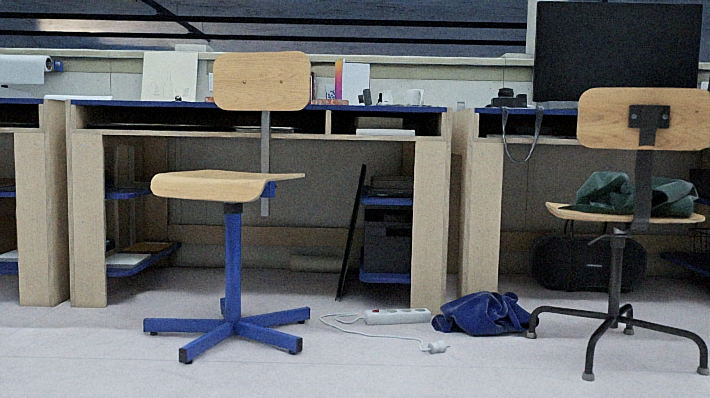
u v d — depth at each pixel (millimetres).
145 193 2417
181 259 2979
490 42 6523
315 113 2532
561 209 1797
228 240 1919
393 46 9044
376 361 1774
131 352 1804
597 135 1634
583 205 1727
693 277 2952
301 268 2898
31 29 8031
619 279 1840
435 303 2243
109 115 2473
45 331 1977
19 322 2064
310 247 2971
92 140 2193
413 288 2238
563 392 1583
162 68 2852
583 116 1645
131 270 2300
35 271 2240
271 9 6864
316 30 7960
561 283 2616
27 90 2905
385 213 2722
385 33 7998
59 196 2273
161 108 2358
